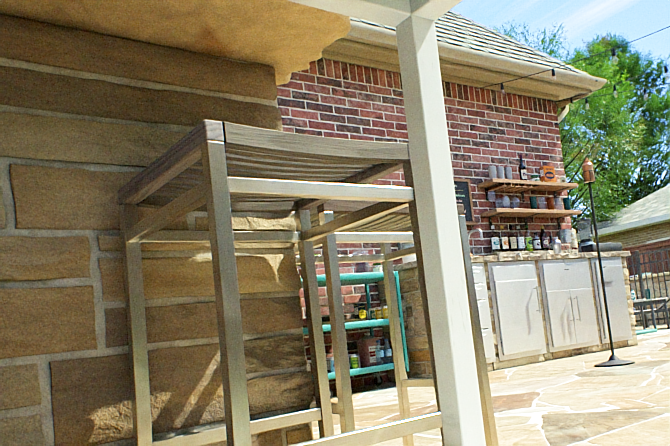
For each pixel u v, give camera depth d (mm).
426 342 5215
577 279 6280
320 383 1480
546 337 5952
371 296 5658
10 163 1225
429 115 865
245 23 1356
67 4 1236
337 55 5731
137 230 1216
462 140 6549
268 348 1462
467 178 6526
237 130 981
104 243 1292
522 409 2986
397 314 2086
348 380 1523
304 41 1459
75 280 1260
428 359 5200
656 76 32099
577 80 7149
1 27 1244
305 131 5469
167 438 1281
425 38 877
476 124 6700
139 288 1269
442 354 853
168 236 1315
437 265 852
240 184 974
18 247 1207
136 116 1361
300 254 1504
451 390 843
